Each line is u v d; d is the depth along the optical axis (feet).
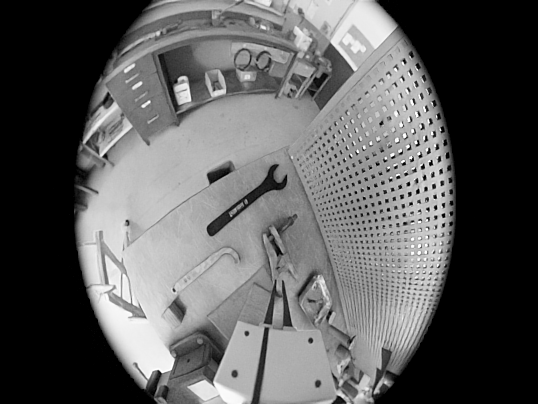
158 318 0.504
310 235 1.278
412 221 0.354
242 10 1.788
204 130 3.861
